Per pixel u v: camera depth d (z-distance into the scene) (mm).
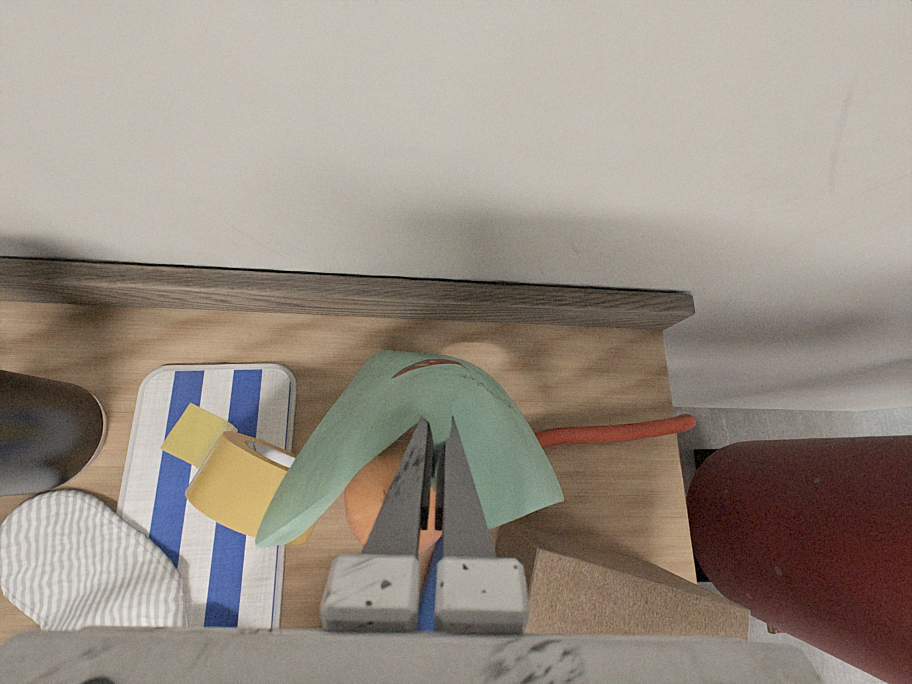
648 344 392
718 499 868
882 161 200
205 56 151
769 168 206
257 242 286
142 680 56
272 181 221
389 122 180
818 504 658
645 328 390
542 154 198
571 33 141
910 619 518
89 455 307
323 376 352
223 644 60
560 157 200
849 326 453
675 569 336
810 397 996
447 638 64
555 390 369
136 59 153
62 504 301
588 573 231
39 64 155
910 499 545
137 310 352
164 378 335
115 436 322
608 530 340
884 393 919
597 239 276
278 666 59
